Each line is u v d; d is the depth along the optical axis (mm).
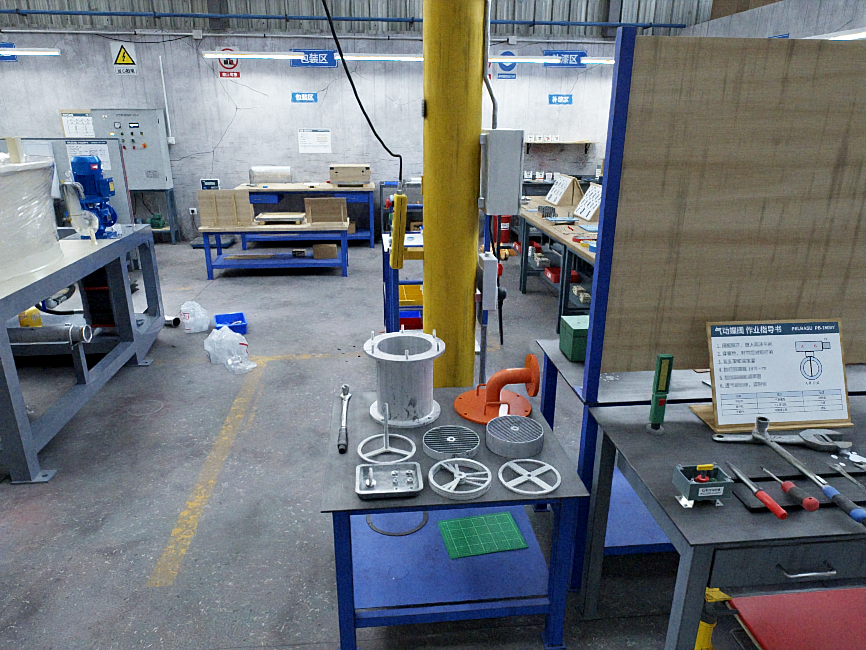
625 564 2424
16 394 2827
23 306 2905
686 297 1922
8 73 7676
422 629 2111
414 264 7303
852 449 1724
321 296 5990
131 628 2109
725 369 1837
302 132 8269
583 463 2109
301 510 2744
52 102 7836
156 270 4723
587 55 8325
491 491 1830
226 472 3032
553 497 1804
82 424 3493
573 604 2223
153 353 4537
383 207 8622
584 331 2292
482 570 2133
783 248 1901
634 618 2163
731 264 1900
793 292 1955
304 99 8134
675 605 1477
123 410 3661
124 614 2168
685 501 1483
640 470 1616
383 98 8236
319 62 8003
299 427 3473
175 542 2534
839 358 1876
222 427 3468
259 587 2295
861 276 1962
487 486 1823
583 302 5060
